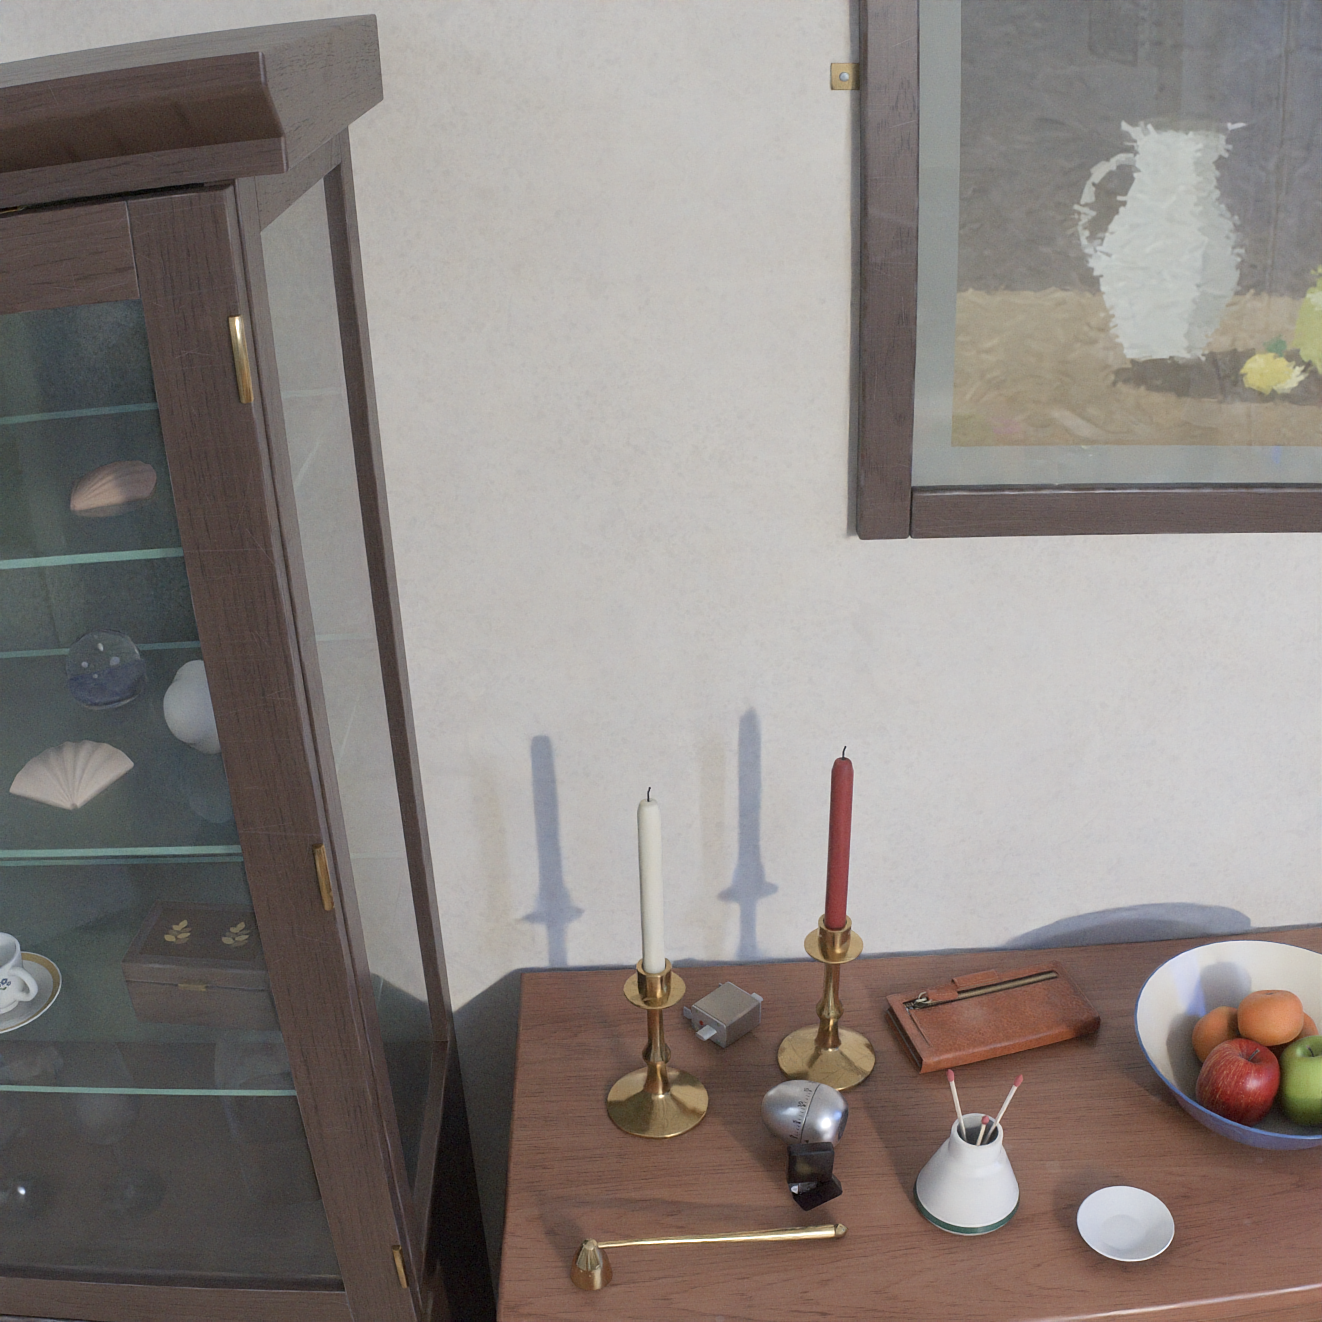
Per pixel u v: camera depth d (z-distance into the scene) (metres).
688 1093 1.312
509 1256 1.171
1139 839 1.428
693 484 1.250
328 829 0.968
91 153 0.740
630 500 1.259
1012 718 1.360
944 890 1.461
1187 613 1.301
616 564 1.289
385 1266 1.161
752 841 1.433
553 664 1.339
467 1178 1.576
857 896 1.465
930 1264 1.132
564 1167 1.256
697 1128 1.289
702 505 1.260
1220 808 1.408
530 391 1.211
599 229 1.141
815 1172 1.169
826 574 1.290
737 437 1.228
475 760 1.391
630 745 1.381
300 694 0.901
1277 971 1.313
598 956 1.507
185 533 0.840
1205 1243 1.116
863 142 1.081
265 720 0.902
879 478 1.219
